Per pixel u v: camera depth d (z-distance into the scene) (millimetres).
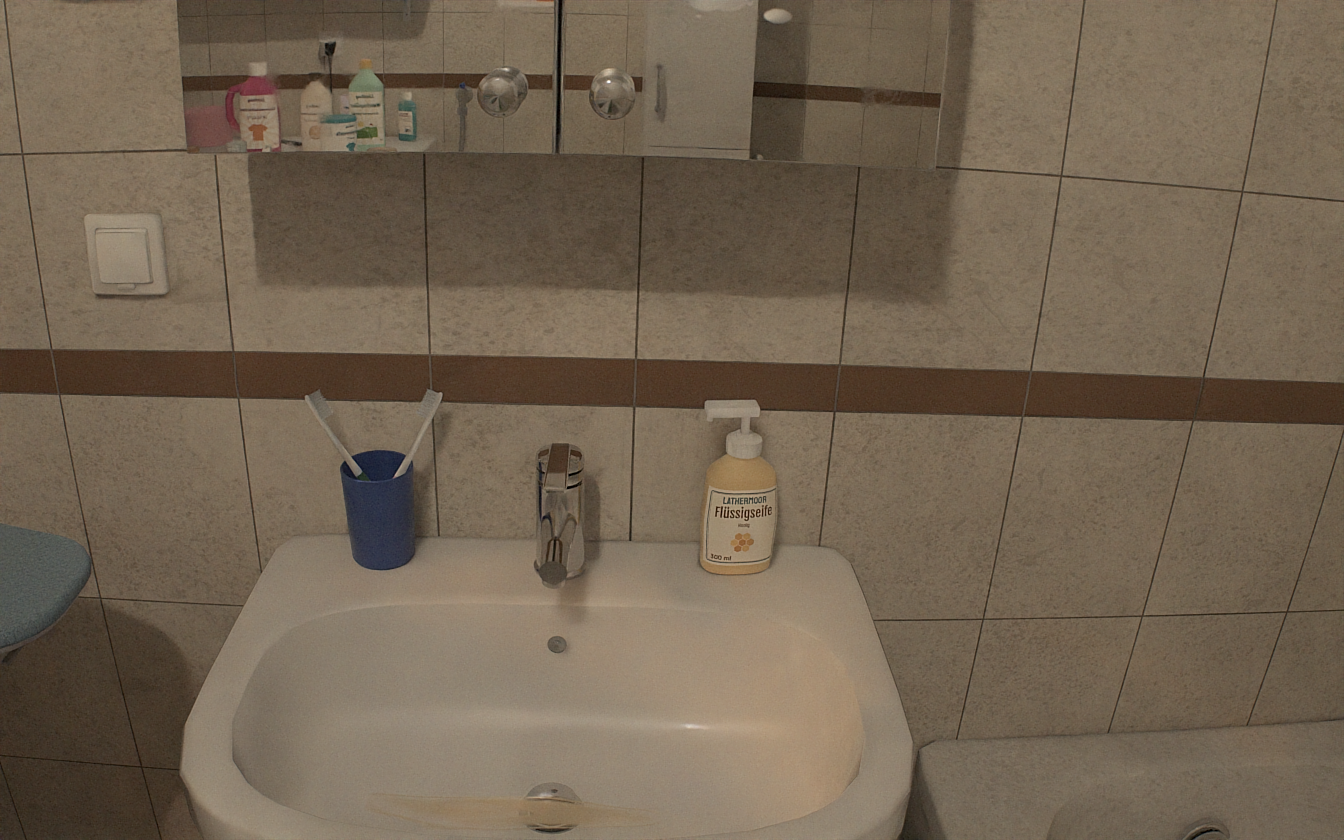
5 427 1064
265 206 985
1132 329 1065
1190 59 956
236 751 820
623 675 1051
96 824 1289
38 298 1010
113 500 1102
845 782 886
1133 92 968
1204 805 1218
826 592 1057
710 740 1042
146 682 1198
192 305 1020
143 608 1157
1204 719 1278
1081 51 952
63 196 971
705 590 1054
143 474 1091
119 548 1126
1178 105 974
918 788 1223
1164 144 989
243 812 742
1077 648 1222
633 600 1034
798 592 1056
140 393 1054
